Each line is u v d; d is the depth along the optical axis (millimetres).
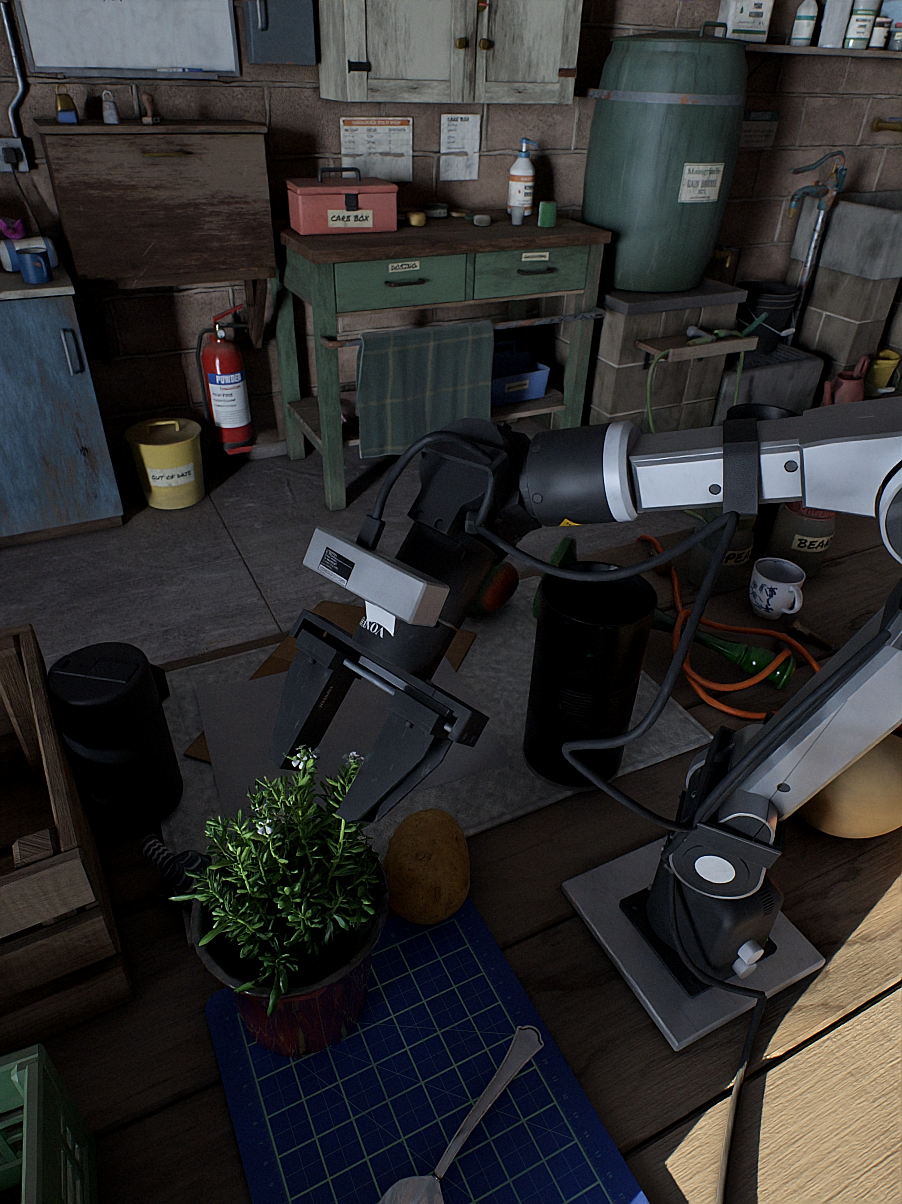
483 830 717
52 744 562
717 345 2903
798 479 400
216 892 480
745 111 3351
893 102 3685
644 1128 522
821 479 390
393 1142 508
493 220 2858
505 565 965
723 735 587
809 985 607
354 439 2767
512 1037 564
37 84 2268
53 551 2558
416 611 417
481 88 2563
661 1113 529
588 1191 489
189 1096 535
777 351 3615
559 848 705
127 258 2374
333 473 2760
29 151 2341
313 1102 526
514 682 885
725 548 403
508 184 3054
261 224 2492
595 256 2777
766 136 3464
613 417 3137
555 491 450
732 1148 514
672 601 1036
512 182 2911
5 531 2495
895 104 3697
